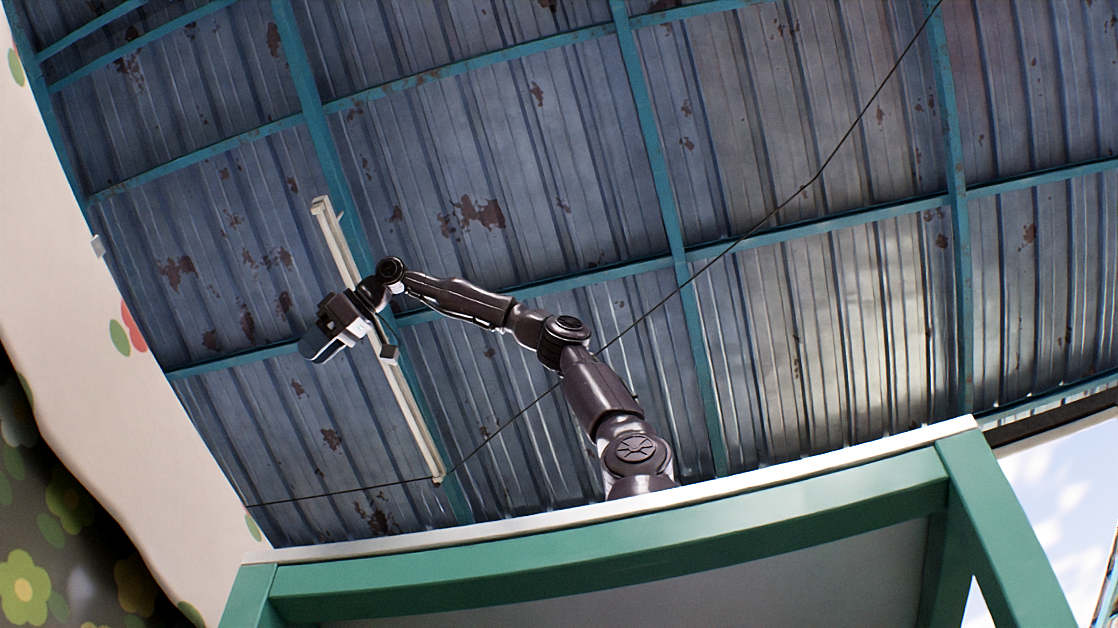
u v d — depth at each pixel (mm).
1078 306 2863
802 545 471
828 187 2749
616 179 2790
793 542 469
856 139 2693
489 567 495
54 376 491
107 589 518
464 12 2571
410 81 2622
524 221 2870
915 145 2655
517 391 3159
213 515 663
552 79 2656
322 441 3320
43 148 525
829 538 468
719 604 554
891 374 3044
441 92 2693
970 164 2663
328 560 538
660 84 2640
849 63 2569
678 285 2957
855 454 485
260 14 2591
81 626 472
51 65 2691
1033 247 2802
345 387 3202
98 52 2651
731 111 2662
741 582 540
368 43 2627
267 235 2943
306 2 2571
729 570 533
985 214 2738
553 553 492
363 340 3104
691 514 488
